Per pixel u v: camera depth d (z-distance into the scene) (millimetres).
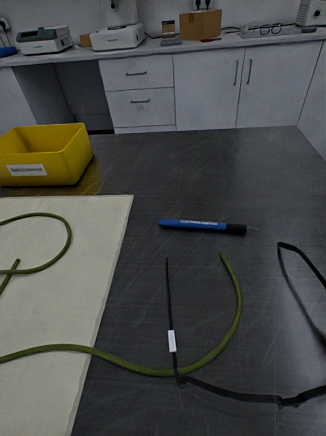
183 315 238
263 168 417
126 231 332
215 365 204
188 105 1654
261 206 346
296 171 403
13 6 1828
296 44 1369
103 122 2423
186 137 533
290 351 207
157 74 1534
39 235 339
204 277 268
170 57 1463
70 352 221
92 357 217
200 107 1657
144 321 237
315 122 1668
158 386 197
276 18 1756
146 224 339
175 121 1741
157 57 1468
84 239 326
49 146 505
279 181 386
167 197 380
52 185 429
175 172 432
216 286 259
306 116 1644
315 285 250
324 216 321
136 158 482
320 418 174
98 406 190
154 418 182
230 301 245
